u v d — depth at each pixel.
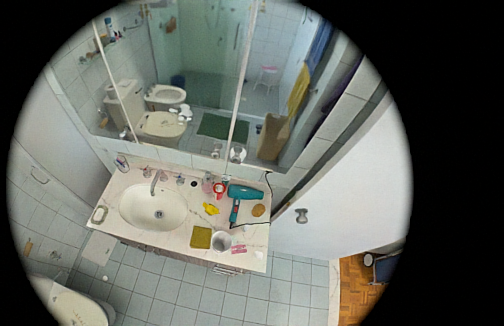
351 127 0.582
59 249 1.347
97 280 1.496
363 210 0.736
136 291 1.479
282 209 0.947
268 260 1.659
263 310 1.448
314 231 1.062
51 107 0.746
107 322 1.000
